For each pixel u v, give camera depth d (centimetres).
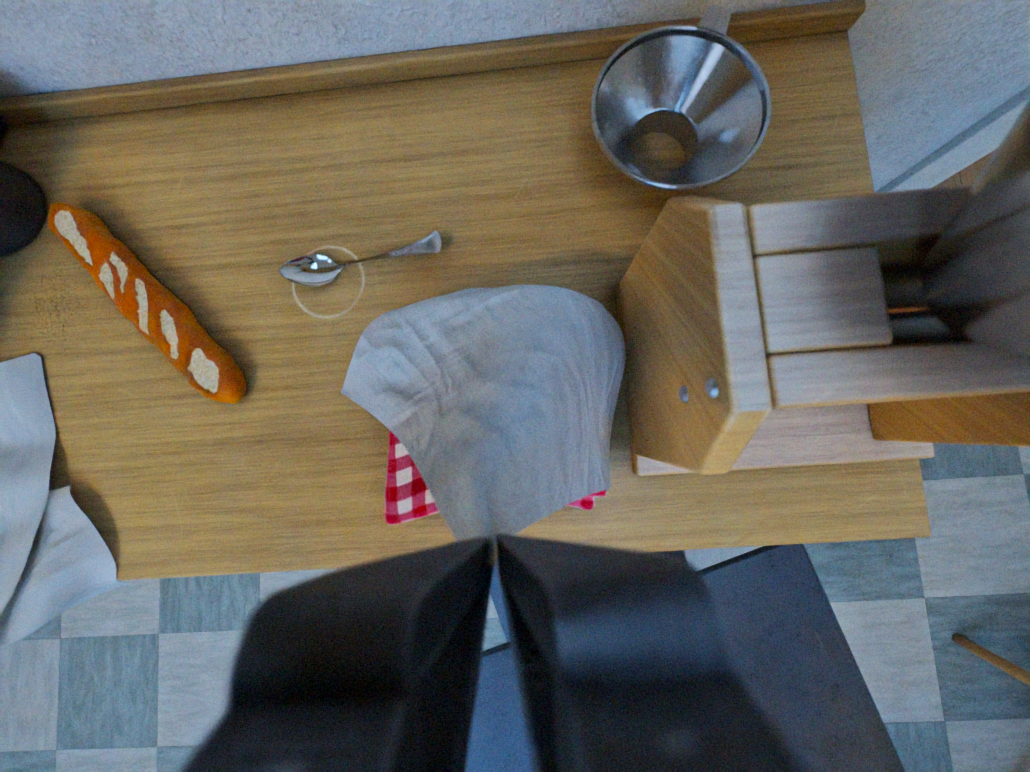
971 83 47.9
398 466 29.5
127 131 41.9
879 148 58.9
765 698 40.0
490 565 11.7
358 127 40.5
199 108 41.7
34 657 128.0
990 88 48.8
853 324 16.9
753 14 36.9
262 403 38.3
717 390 18.1
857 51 42.4
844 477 34.8
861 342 16.8
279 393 38.3
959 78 47.0
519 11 36.0
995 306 12.5
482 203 39.0
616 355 30.9
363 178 39.9
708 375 18.9
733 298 17.2
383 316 31.6
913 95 49.1
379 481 37.0
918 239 17.2
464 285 38.3
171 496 37.9
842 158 37.4
